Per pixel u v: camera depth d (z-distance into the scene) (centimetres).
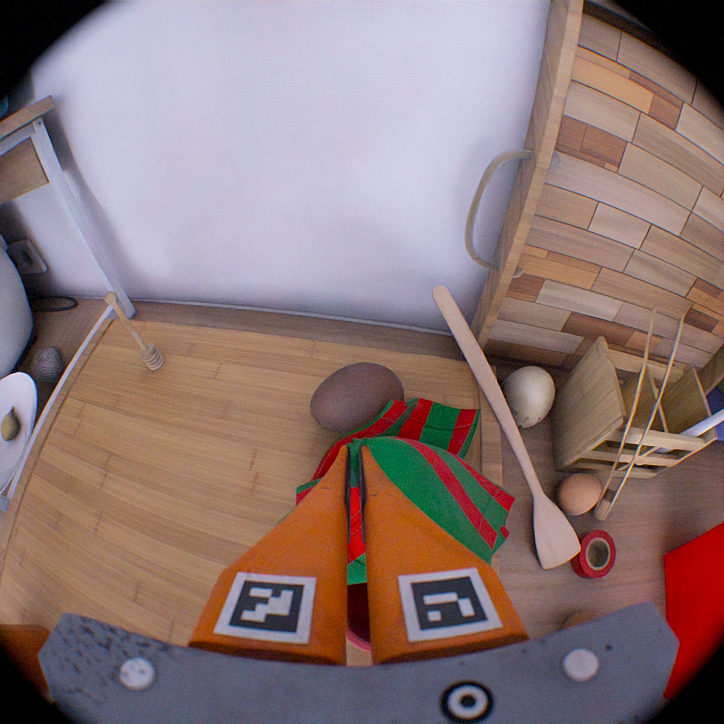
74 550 20.4
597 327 31.3
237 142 24.9
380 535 8.0
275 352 33.6
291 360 33.0
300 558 6.9
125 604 18.6
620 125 15.4
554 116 15.0
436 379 31.9
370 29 15.5
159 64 17.3
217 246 36.2
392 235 32.0
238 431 28.5
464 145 22.7
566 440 30.3
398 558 7.0
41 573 18.2
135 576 20.2
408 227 30.8
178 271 40.5
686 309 25.5
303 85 20.1
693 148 13.5
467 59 16.3
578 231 23.9
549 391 29.0
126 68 16.8
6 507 21.2
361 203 29.4
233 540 23.0
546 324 32.8
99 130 22.3
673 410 27.3
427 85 18.9
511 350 37.0
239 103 21.5
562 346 34.7
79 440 26.8
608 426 23.3
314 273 38.0
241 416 29.3
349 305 41.6
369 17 14.6
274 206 30.9
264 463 26.8
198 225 33.7
